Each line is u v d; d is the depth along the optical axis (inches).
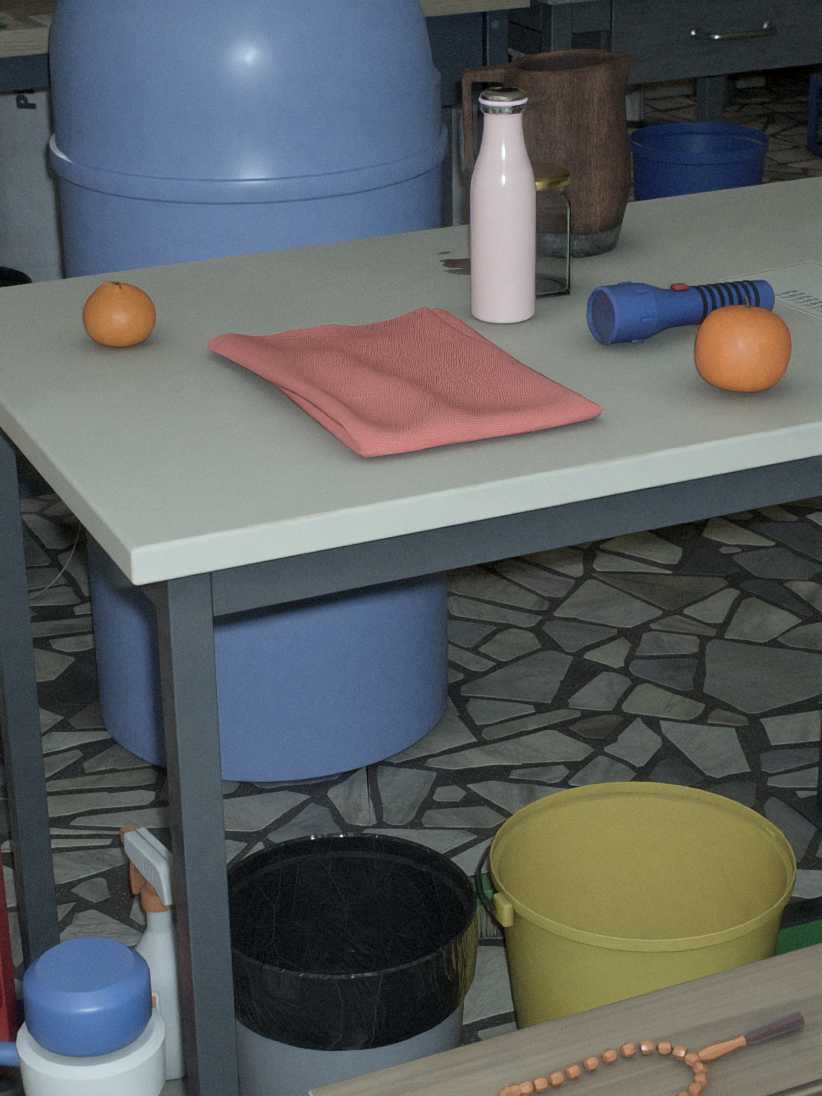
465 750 110.48
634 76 132.04
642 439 65.11
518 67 82.47
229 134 95.30
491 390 68.16
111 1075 52.97
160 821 104.56
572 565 131.11
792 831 102.83
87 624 124.65
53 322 76.45
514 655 120.20
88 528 61.93
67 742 111.89
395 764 109.35
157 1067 54.11
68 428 66.73
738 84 253.49
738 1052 54.85
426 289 79.35
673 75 133.12
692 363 71.37
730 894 86.24
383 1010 72.53
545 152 80.98
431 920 79.58
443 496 61.62
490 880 94.83
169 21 94.41
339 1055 73.50
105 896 98.62
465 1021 89.61
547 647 121.12
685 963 77.73
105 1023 52.70
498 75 81.66
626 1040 55.37
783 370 67.87
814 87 221.13
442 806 105.51
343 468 63.34
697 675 117.74
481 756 109.88
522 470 62.98
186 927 65.17
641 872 87.90
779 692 115.71
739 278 79.95
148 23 94.75
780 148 226.63
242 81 94.46
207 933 65.20
